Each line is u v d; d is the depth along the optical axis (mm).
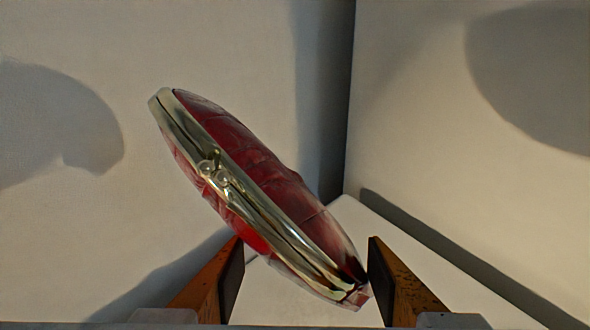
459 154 356
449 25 300
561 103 260
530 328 319
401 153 423
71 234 321
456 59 310
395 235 419
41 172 276
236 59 355
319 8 403
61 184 292
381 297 104
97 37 257
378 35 366
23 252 297
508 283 386
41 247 306
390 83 384
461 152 353
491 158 329
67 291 348
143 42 282
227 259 109
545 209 310
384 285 100
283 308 349
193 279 94
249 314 346
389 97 395
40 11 227
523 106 283
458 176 370
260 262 397
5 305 309
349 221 442
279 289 367
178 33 299
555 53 248
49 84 250
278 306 351
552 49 248
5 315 314
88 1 242
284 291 365
